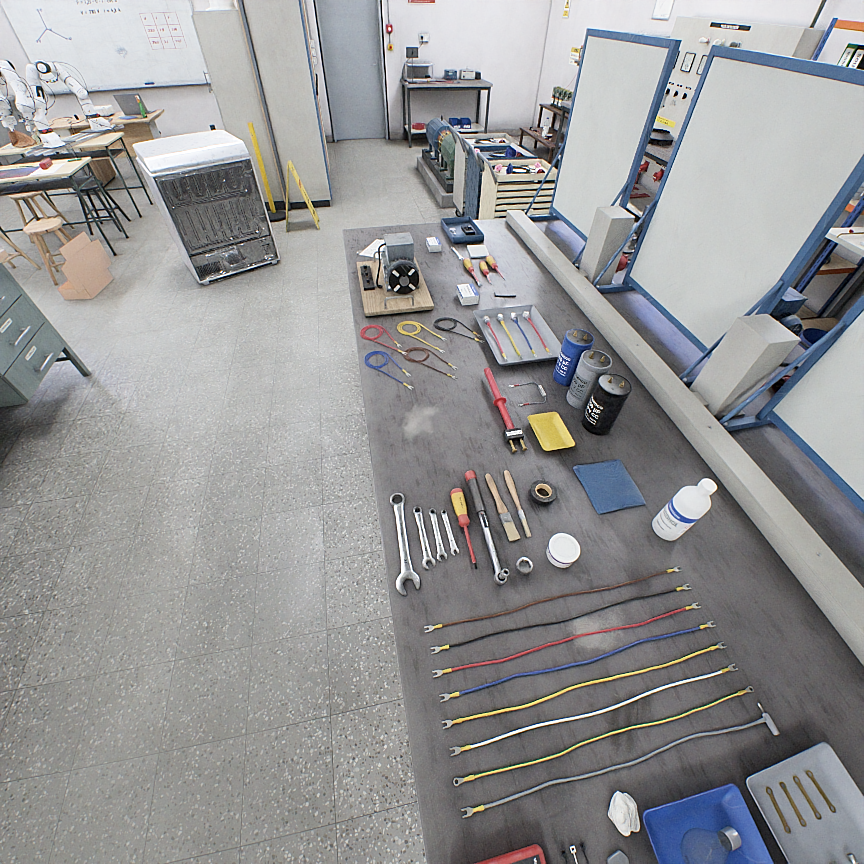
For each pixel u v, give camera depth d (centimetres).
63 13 476.6
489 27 587.8
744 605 83.3
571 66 561.0
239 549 178.2
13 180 307.7
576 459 109.3
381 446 111.2
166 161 268.3
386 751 131.1
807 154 92.4
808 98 89.7
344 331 291.4
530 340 145.2
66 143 368.2
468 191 374.5
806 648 77.5
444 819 60.6
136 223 425.3
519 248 197.6
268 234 341.0
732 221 115.6
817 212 92.8
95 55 514.2
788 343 99.0
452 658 76.3
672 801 62.1
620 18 450.5
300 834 116.5
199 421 229.9
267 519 188.6
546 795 62.7
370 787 124.6
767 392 129.3
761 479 98.8
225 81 356.2
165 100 570.5
